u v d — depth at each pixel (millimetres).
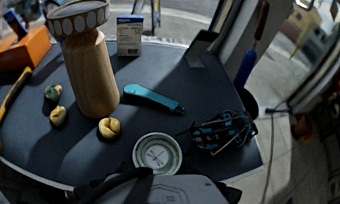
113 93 268
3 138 144
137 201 62
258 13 317
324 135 1211
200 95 380
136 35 371
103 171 210
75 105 279
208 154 275
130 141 262
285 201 588
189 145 282
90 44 162
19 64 270
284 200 597
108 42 460
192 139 243
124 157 238
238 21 400
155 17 1455
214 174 247
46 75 308
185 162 256
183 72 428
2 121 165
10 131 168
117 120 270
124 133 269
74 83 195
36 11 1116
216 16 569
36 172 153
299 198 573
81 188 91
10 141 154
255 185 712
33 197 253
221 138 251
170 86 378
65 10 127
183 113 331
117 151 242
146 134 279
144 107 319
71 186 171
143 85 361
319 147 1058
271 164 836
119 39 369
